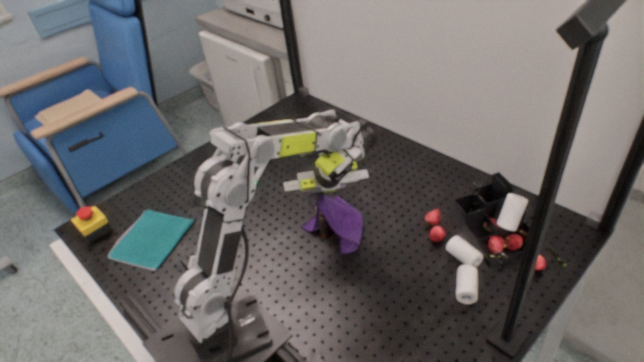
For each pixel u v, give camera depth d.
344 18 1.429
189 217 1.324
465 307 1.024
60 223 2.707
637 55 0.914
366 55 1.445
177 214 1.338
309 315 1.046
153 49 3.228
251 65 2.236
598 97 1.009
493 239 1.103
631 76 0.941
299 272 1.139
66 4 2.728
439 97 1.325
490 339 0.950
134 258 1.223
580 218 1.184
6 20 2.577
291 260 1.170
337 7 1.426
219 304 0.876
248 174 0.783
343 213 1.205
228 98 2.603
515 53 1.091
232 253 0.848
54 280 2.385
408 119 1.462
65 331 2.148
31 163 2.689
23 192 2.959
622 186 1.052
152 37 3.188
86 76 2.901
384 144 1.493
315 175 1.044
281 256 1.183
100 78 2.966
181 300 0.869
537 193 1.258
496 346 0.942
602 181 1.106
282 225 1.265
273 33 2.194
